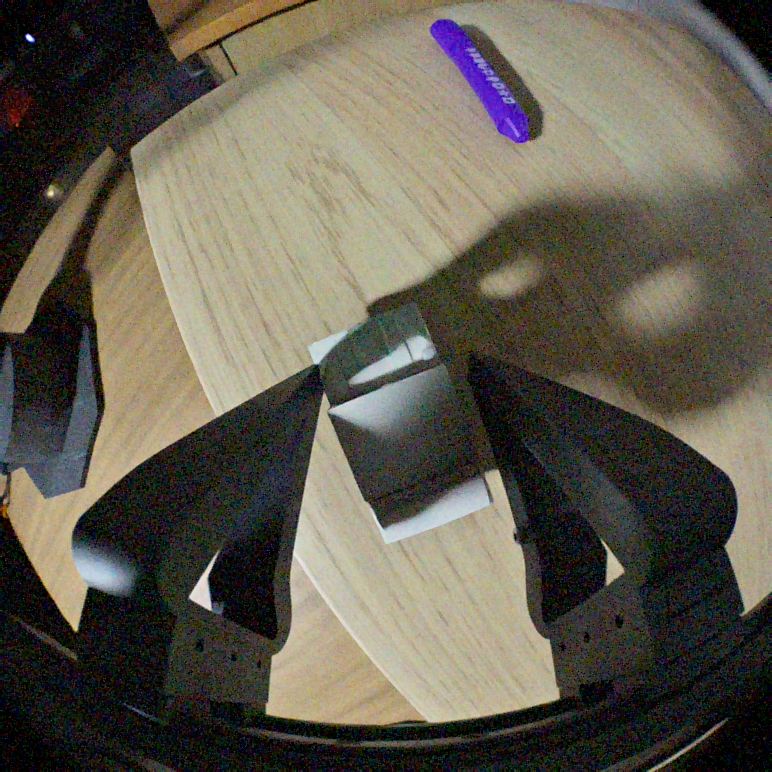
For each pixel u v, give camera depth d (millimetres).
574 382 113
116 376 254
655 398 109
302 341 123
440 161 125
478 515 112
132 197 273
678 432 107
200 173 135
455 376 117
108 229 272
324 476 118
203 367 125
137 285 260
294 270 125
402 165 126
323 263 125
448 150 125
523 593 108
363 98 131
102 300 263
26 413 191
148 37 1263
